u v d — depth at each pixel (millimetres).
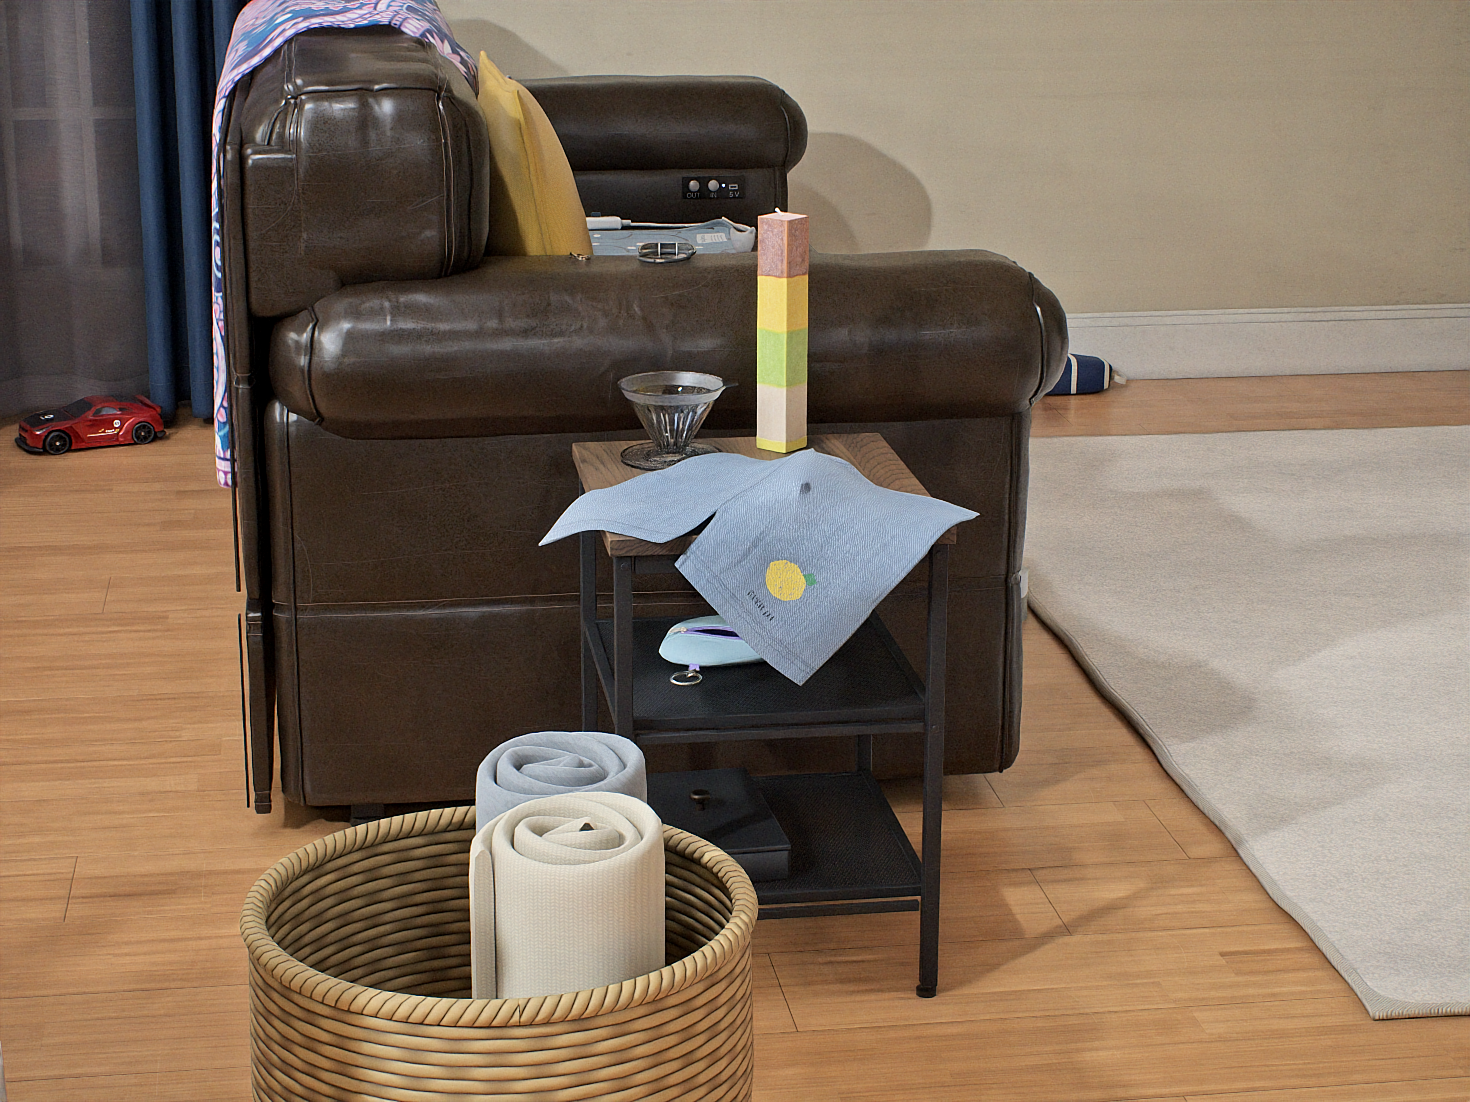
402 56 3357
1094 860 3283
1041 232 5636
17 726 3710
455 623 3275
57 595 4274
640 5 5390
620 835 2213
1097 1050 2808
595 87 4943
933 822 2869
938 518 2787
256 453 3221
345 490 3214
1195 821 3403
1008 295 3248
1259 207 5691
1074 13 5522
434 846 2458
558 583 3283
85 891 3183
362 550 3234
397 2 3838
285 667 3269
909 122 5533
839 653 3353
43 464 5039
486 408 3169
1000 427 3315
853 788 3183
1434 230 5761
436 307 3153
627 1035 2123
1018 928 3095
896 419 3282
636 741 2802
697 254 3316
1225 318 5734
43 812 3415
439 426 3190
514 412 3180
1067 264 5663
